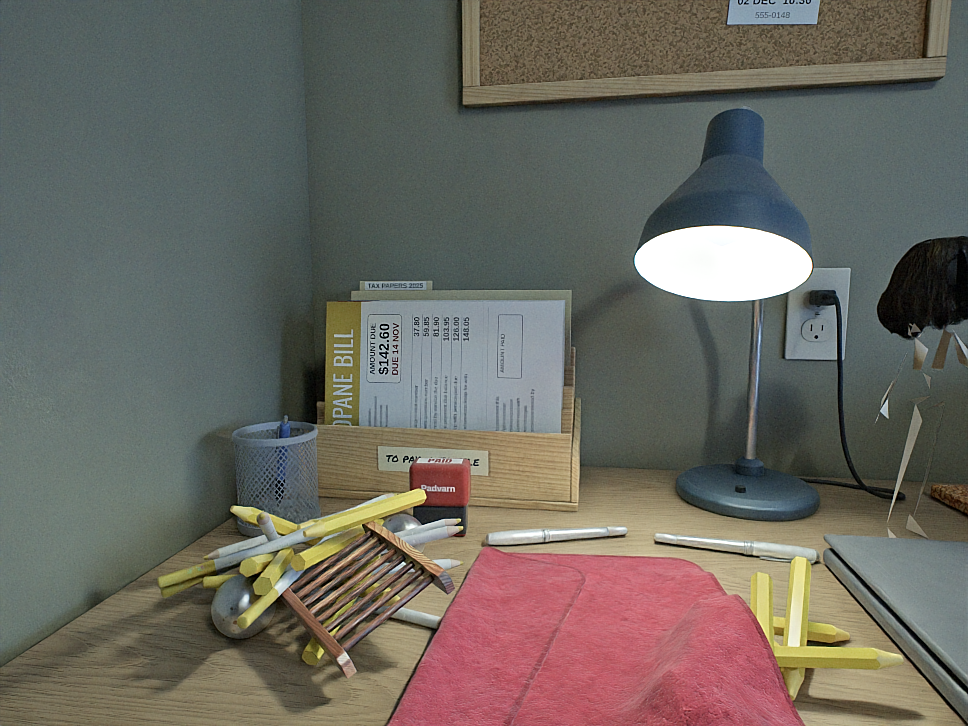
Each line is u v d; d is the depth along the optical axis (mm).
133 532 534
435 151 816
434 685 355
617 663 385
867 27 702
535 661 386
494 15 773
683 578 480
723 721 300
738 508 629
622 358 807
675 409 803
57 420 455
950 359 738
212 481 646
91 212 483
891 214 730
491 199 811
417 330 703
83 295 477
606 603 460
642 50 747
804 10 710
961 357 570
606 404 818
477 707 344
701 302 780
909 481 750
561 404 704
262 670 386
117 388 513
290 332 809
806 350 760
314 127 841
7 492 417
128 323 524
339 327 720
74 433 470
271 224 756
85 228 477
